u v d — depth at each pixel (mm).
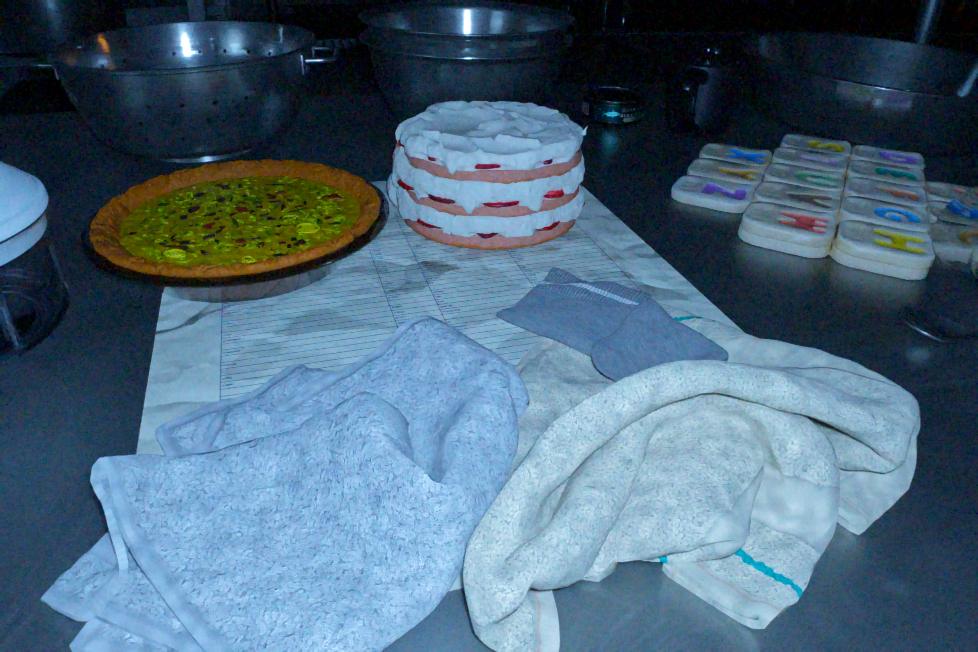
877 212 664
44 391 431
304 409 398
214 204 592
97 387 436
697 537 308
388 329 500
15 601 304
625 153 842
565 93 1076
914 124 850
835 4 3894
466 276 569
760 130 943
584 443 316
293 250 525
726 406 349
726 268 595
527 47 791
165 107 687
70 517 346
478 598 278
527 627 294
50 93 1862
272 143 842
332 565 302
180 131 711
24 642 287
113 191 707
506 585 276
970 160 872
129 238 537
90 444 392
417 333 416
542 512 324
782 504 335
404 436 341
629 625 305
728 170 779
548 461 307
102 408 419
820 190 706
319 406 397
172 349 472
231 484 339
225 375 449
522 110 671
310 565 304
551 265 589
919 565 334
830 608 313
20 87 1917
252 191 618
